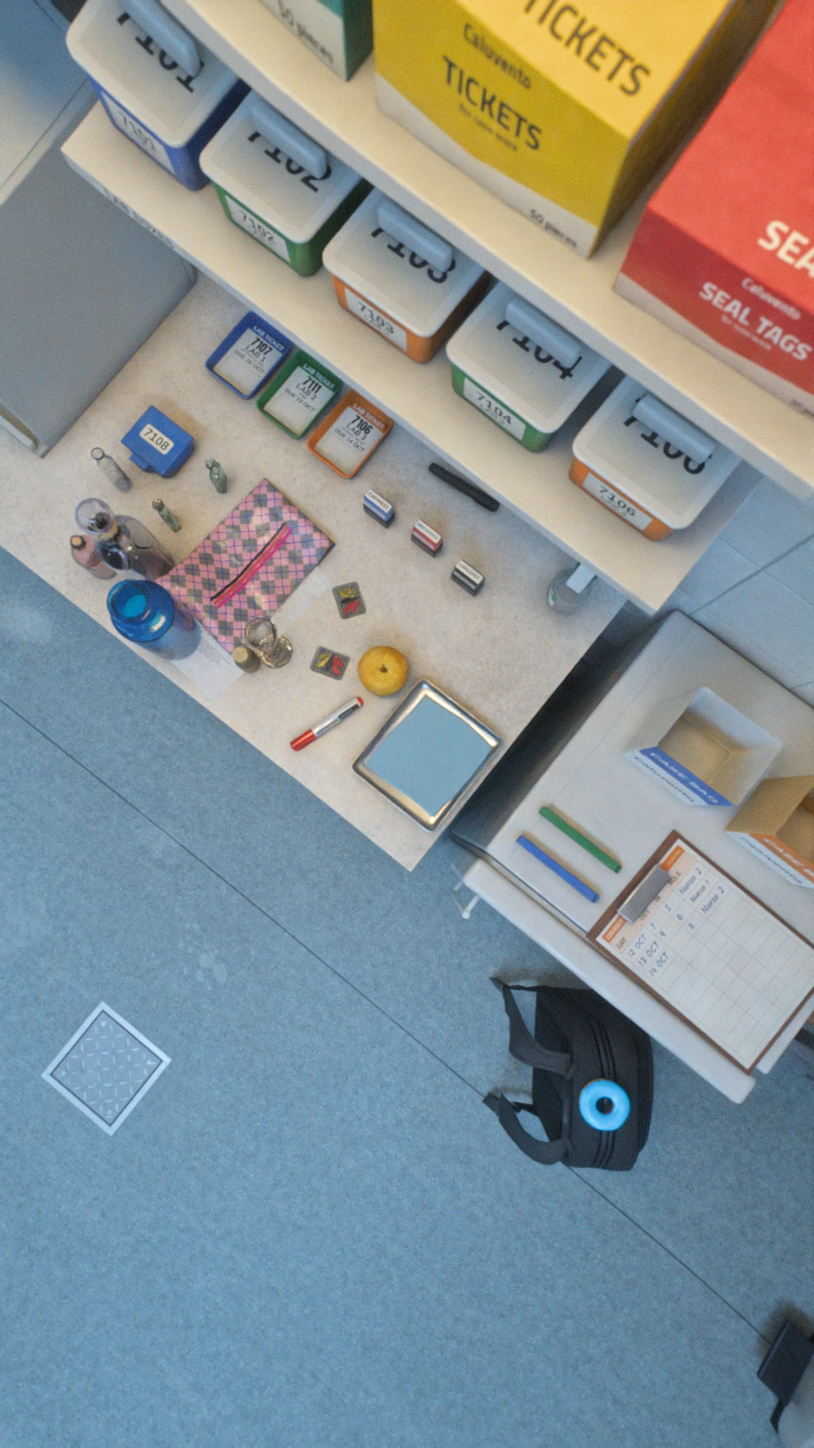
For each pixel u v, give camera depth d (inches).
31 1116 80.63
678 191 17.14
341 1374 78.25
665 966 49.18
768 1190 79.80
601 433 28.90
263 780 83.91
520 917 49.78
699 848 50.03
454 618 49.54
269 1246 79.36
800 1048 62.89
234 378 50.84
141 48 30.35
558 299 19.86
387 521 49.11
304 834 83.33
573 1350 78.42
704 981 49.09
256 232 31.67
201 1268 79.18
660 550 31.33
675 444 28.61
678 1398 78.11
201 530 50.13
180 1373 78.34
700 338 19.40
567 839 50.10
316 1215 79.63
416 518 50.18
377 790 47.88
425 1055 81.10
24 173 37.17
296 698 49.05
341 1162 80.11
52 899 82.74
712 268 17.45
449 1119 80.49
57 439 50.47
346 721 48.90
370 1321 78.68
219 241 32.65
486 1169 80.02
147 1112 80.63
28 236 39.15
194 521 50.19
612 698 50.99
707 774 50.49
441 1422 77.88
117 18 30.43
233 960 82.07
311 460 50.57
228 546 49.84
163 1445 77.86
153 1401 78.16
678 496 28.66
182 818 83.53
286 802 83.67
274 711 48.97
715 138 17.24
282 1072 80.97
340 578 49.81
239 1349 78.49
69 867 83.06
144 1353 78.51
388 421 50.36
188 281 50.96
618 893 49.77
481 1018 81.45
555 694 84.75
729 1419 78.01
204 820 83.50
